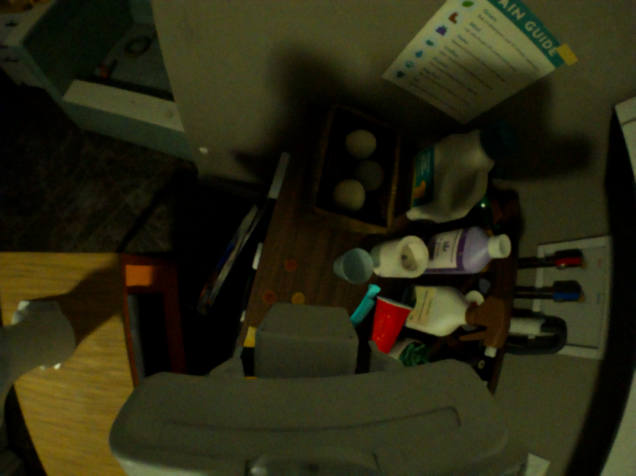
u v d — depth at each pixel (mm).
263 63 485
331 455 74
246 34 411
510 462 71
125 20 1027
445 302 441
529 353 527
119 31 1035
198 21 383
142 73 1103
